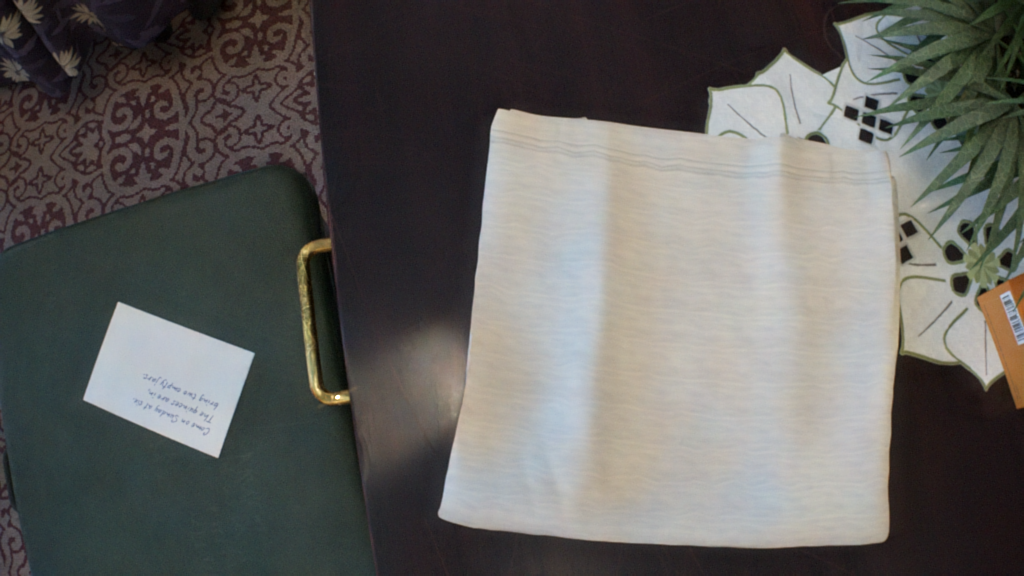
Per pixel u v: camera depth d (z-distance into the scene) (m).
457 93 0.606
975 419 0.552
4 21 0.940
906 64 0.498
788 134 0.599
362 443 0.549
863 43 0.618
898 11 0.503
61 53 1.046
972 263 0.578
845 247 0.571
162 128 1.243
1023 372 0.532
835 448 0.538
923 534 0.534
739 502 0.531
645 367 0.553
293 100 1.252
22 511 0.709
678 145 0.593
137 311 0.745
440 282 0.574
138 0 1.019
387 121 0.601
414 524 0.537
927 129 0.602
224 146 1.235
